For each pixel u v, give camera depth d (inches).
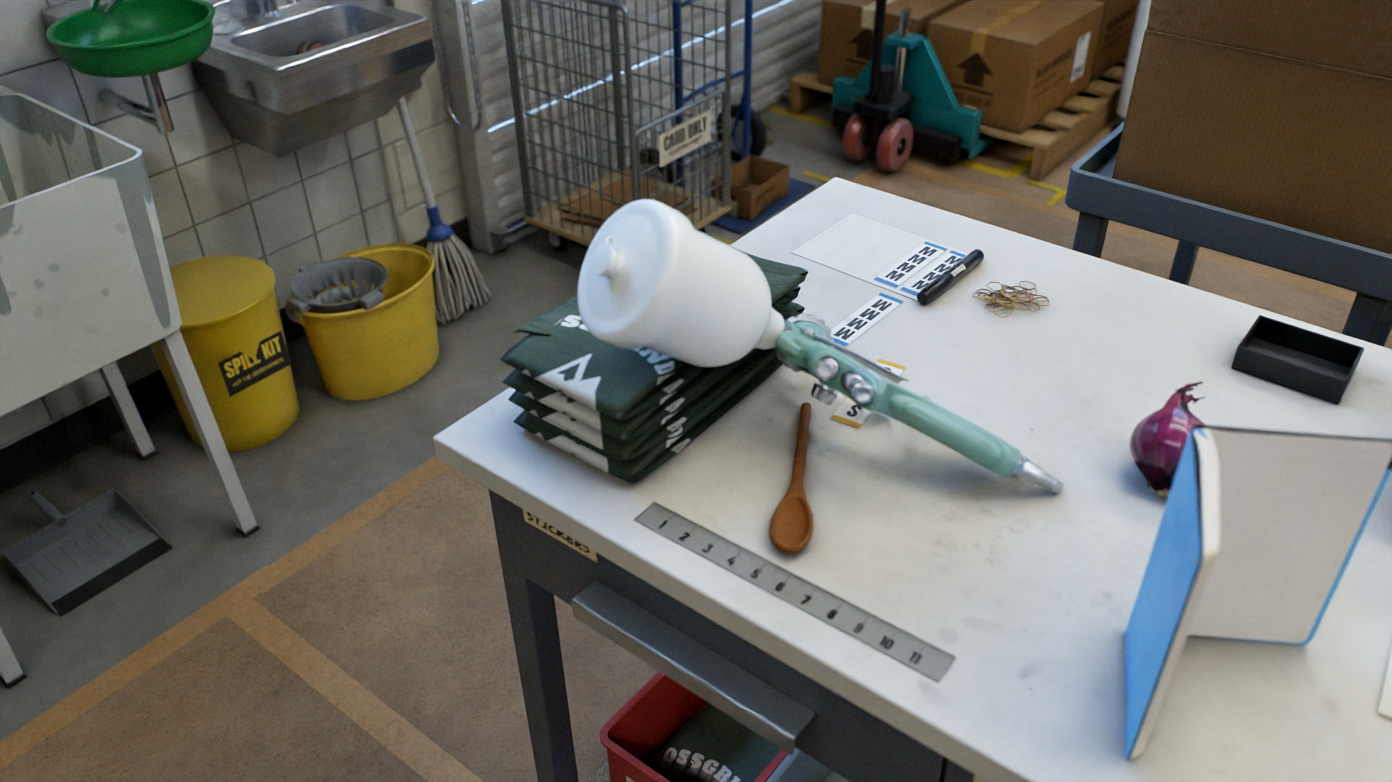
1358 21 55.29
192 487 95.40
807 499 40.49
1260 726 32.10
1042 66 138.75
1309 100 59.07
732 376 45.19
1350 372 44.42
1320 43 57.10
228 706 76.39
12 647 80.94
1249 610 33.87
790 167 146.23
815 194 60.78
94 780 71.64
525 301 119.63
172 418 103.51
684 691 63.36
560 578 44.27
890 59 143.69
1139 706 30.62
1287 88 59.49
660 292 35.76
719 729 63.73
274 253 108.44
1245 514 31.68
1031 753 31.51
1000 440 39.86
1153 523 39.15
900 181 142.29
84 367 73.23
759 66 158.60
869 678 33.80
